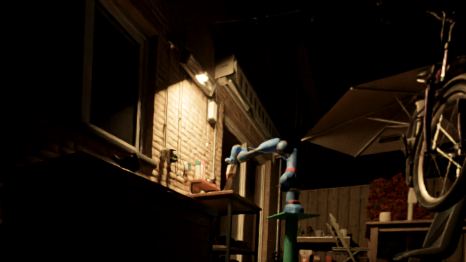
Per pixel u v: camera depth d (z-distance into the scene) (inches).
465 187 43.68
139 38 100.14
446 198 46.49
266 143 111.82
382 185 209.68
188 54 106.80
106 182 49.66
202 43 129.07
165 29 105.60
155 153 103.43
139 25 98.37
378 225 128.20
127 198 54.22
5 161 60.55
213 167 140.86
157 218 62.34
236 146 116.67
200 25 126.66
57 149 70.55
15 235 54.86
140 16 94.86
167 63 107.30
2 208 60.41
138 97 100.85
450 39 50.95
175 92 112.54
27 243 53.01
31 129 64.89
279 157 237.33
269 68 224.04
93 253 47.92
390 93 138.01
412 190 144.08
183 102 117.62
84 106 80.85
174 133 112.98
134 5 91.51
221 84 144.89
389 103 149.48
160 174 106.37
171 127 111.12
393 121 163.41
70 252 45.56
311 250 228.76
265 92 210.48
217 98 143.98
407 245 144.55
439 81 53.26
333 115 148.15
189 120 122.07
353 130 168.83
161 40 103.59
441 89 50.18
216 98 140.91
